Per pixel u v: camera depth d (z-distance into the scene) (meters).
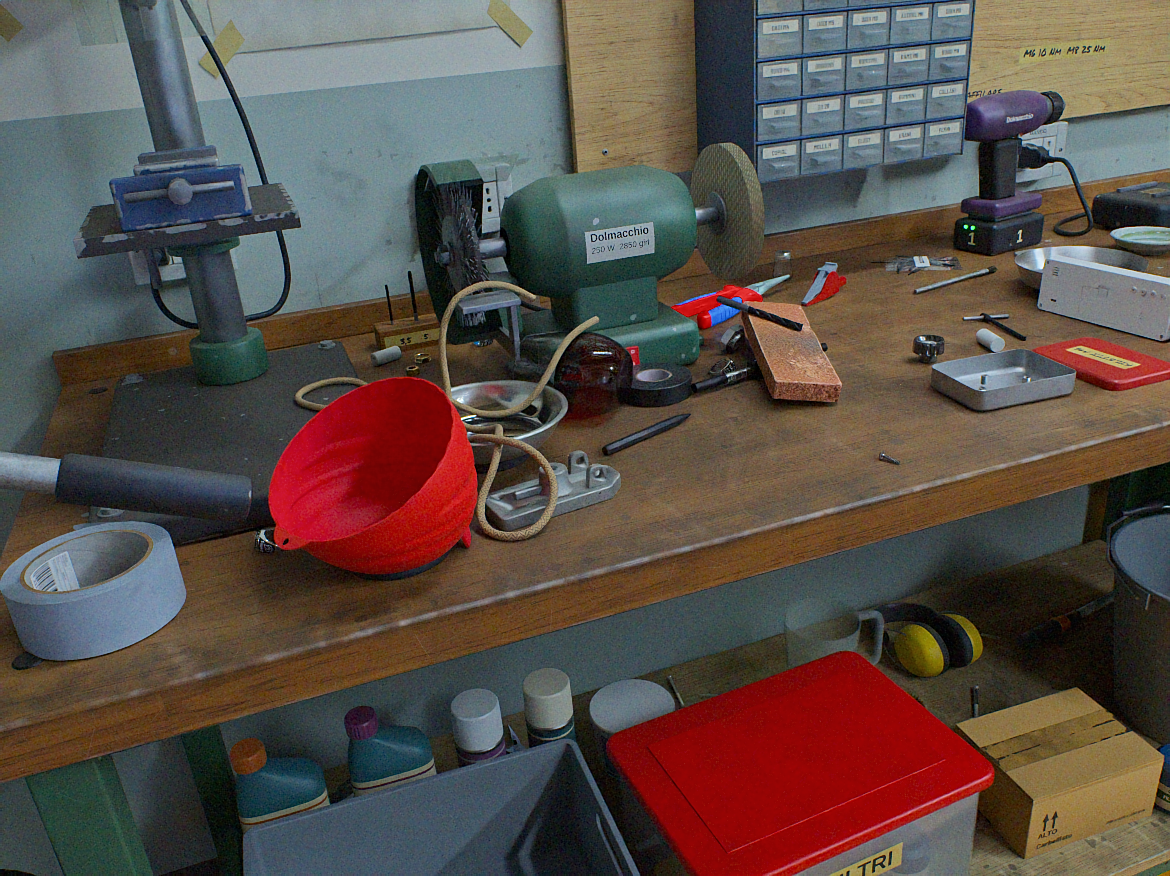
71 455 0.529
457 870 1.267
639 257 1.018
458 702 1.275
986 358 0.978
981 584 1.789
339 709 1.495
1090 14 1.467
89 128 1.100
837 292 1.286
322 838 1.180
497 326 1.008
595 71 1.243
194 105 0.950
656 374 1.018
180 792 1.453
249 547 0.775
